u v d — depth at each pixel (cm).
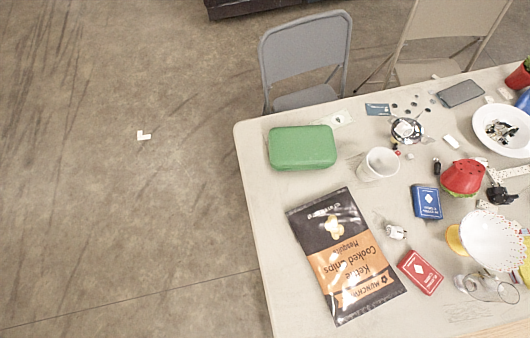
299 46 93.8
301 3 204.7
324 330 53.1
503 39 177.7
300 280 57.1
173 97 172.4
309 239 56.7
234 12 188.6
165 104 170.3
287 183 66.7
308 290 56.2
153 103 171.2
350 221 57.2
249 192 66.3
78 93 178.4
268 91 106.0
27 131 167.3
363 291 52.2
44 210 144.1
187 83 176.8
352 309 51.6
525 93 71.1
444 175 61.8
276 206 64.4
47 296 125.6
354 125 72.8
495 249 52.8
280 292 56.4
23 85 184.4
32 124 169.5
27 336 118.9
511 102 73.1
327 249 54.8
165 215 139.1
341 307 51.6
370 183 65.5
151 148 157.0
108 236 136.1
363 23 191.6
